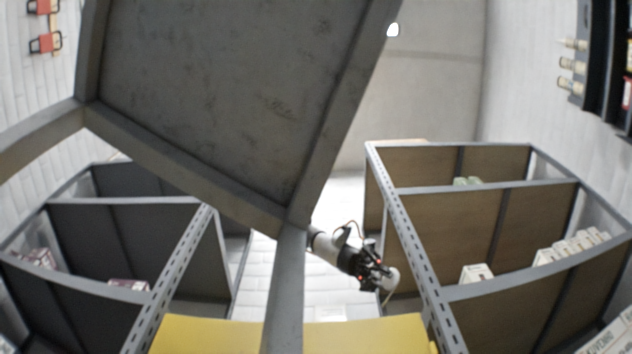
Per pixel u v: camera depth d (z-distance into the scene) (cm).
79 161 132.1
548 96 119.4
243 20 33.4
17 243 76.8
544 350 72.9
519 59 143.4
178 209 98.8
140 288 62.5
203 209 89.0
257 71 35.9
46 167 102.4
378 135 212.1
